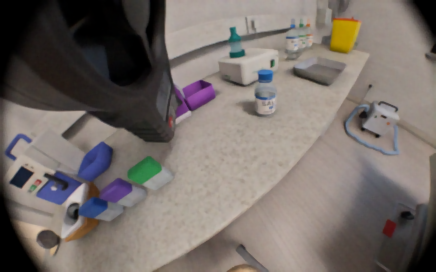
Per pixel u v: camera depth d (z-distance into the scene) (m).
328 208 0.683
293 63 0.460
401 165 0.598
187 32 0.346
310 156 1.014
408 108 0.671
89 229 0.140
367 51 0.827
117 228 0.150
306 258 0.517
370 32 0.678
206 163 0.213
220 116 0.297
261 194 0.156
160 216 0.159
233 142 0.232
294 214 0.741
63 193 0.179
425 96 0.454
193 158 0.227
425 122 0.521
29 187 0.106
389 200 0.504
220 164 0.205
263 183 0.165
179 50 0.371
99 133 0.378
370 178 0.681
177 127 0.310
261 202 0.870
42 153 0.135
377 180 0.643
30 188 0.106
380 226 0.436
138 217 0.162
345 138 1.013
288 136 0.210
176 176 0.207
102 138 0.395
